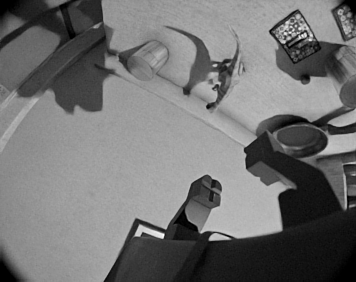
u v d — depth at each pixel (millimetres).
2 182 177
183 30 238
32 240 168
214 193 77
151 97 390
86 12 951
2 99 763
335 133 213
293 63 188
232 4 156
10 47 607
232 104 378
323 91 192
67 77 323
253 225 360
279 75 230
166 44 286
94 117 319
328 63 138
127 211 277
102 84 354
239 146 436
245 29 186
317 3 88
